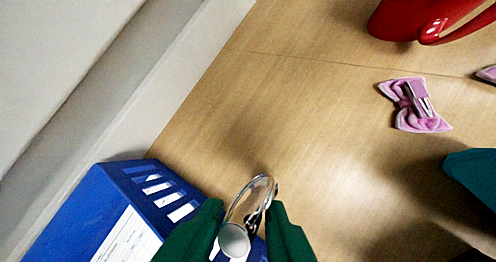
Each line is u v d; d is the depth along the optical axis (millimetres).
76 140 145
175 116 210
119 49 135
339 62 151
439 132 107
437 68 120
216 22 188
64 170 150
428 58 124
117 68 141
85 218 158
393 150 113
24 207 139
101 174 148
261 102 168
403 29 123
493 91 104
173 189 142
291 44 179
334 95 142
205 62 208
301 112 148
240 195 101
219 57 217
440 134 107
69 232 152
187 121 198
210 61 214
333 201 116
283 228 54
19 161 120
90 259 176
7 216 132
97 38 95
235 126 169
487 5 122
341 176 119
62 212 136
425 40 115
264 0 223
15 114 84
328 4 179
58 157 140
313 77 155
